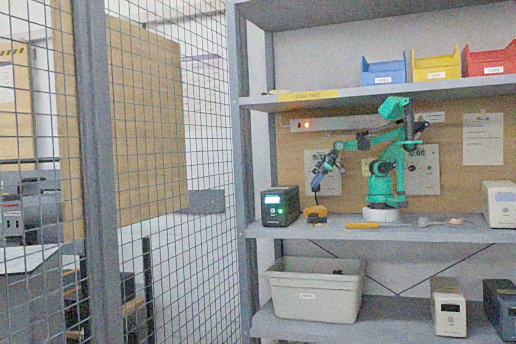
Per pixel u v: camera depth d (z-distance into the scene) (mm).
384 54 2080
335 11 1928
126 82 1382
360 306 1923
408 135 1512
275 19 2005
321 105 1942
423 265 2066
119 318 1247
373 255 2136
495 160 1894
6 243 2071
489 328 1694
